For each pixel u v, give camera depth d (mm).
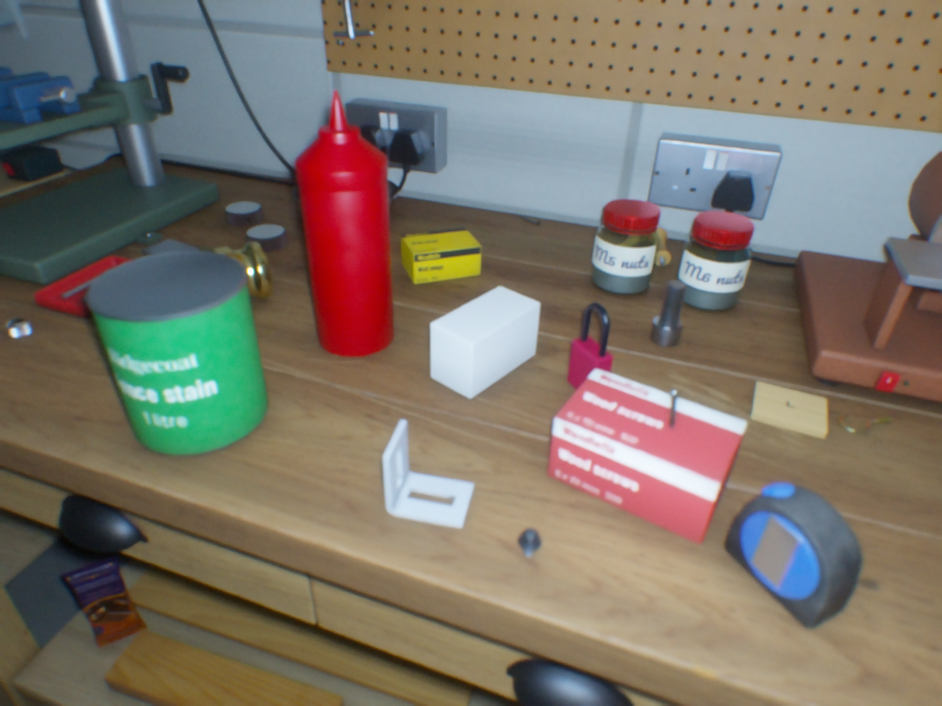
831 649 375
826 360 582
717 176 795
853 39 694
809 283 697
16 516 1327
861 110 725
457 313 577
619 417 458
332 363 610
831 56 709
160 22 1005
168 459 494
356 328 601
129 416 490
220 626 1111
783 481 492
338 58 908
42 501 634
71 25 1064
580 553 429
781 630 385
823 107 736
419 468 493
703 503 419
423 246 749
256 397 514
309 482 477
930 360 570
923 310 644
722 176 793
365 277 576
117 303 443
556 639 393
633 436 441
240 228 880
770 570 393
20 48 1126
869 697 352
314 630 1110
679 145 792
